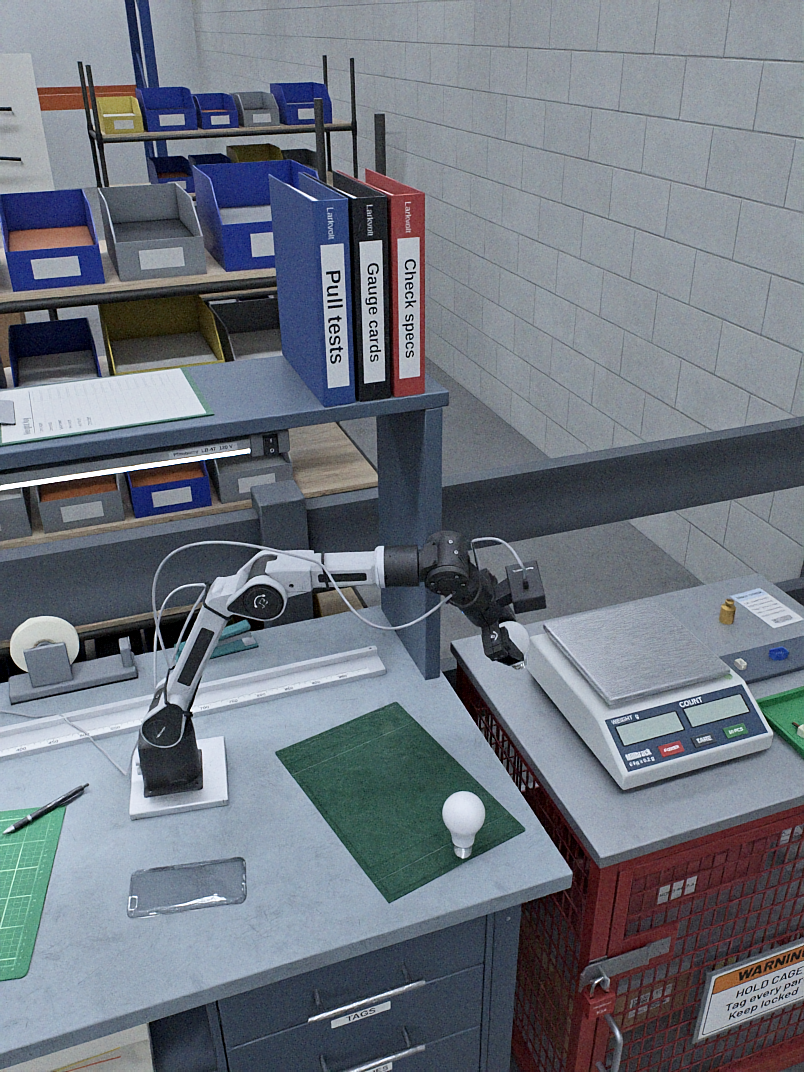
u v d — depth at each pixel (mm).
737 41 2980
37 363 2568
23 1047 1104
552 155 4186
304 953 1207
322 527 2053
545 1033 1754
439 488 1519
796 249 2897
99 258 2231
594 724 1486
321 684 1678
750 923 1710
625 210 3726
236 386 1471
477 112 4819
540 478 2189
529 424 4886
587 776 1482
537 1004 1779
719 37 3053
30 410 1379
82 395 1432
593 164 3886
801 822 1496
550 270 4387
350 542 2106
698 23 3136
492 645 1327
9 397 1427
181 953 1209
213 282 2328
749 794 1444
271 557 1311
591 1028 1566
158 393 1436
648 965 1536
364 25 6170
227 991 1182
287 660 1759
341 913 1260
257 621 3023
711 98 3140
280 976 1204
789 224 2907
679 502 2373
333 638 1820
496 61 4528
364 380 1390
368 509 2067
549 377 4584
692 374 3503
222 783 1457
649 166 3528
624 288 3830
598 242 3954
